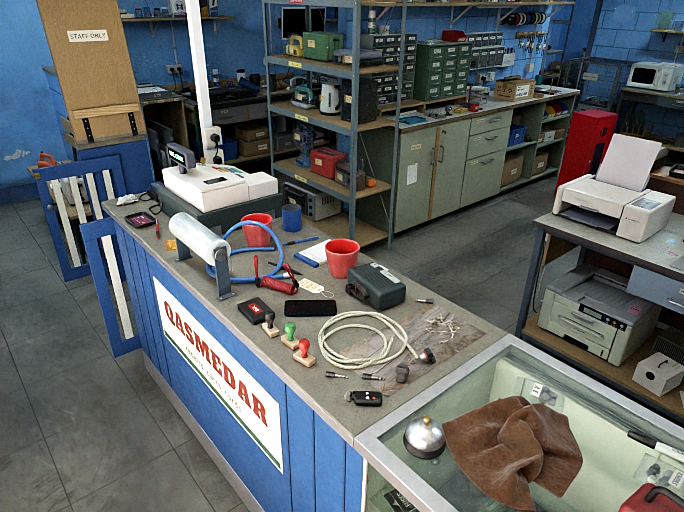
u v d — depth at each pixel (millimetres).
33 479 1959
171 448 2099
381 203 3811
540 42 4976
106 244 2174
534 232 4035
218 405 1761
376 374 1172
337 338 1292
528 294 2446
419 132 3556
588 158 4425
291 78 5696
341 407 1080
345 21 3402
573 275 2525
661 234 2161
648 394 2143
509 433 973
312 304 1412
